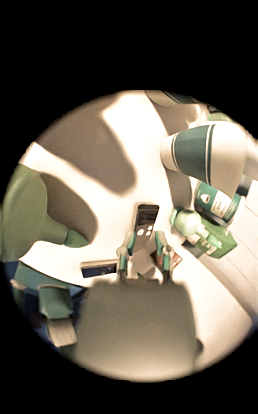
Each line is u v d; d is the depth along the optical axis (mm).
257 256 94
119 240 118
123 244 83
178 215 145
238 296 178
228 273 264
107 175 54
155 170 76
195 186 146
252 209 89
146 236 132
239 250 184
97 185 55
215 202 126
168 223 176
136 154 52
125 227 110
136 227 105
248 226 123
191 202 183
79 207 56
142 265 251
